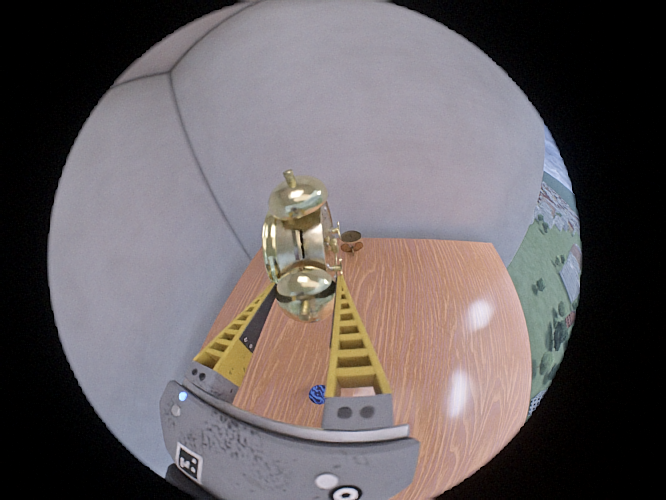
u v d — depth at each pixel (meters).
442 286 0.495
